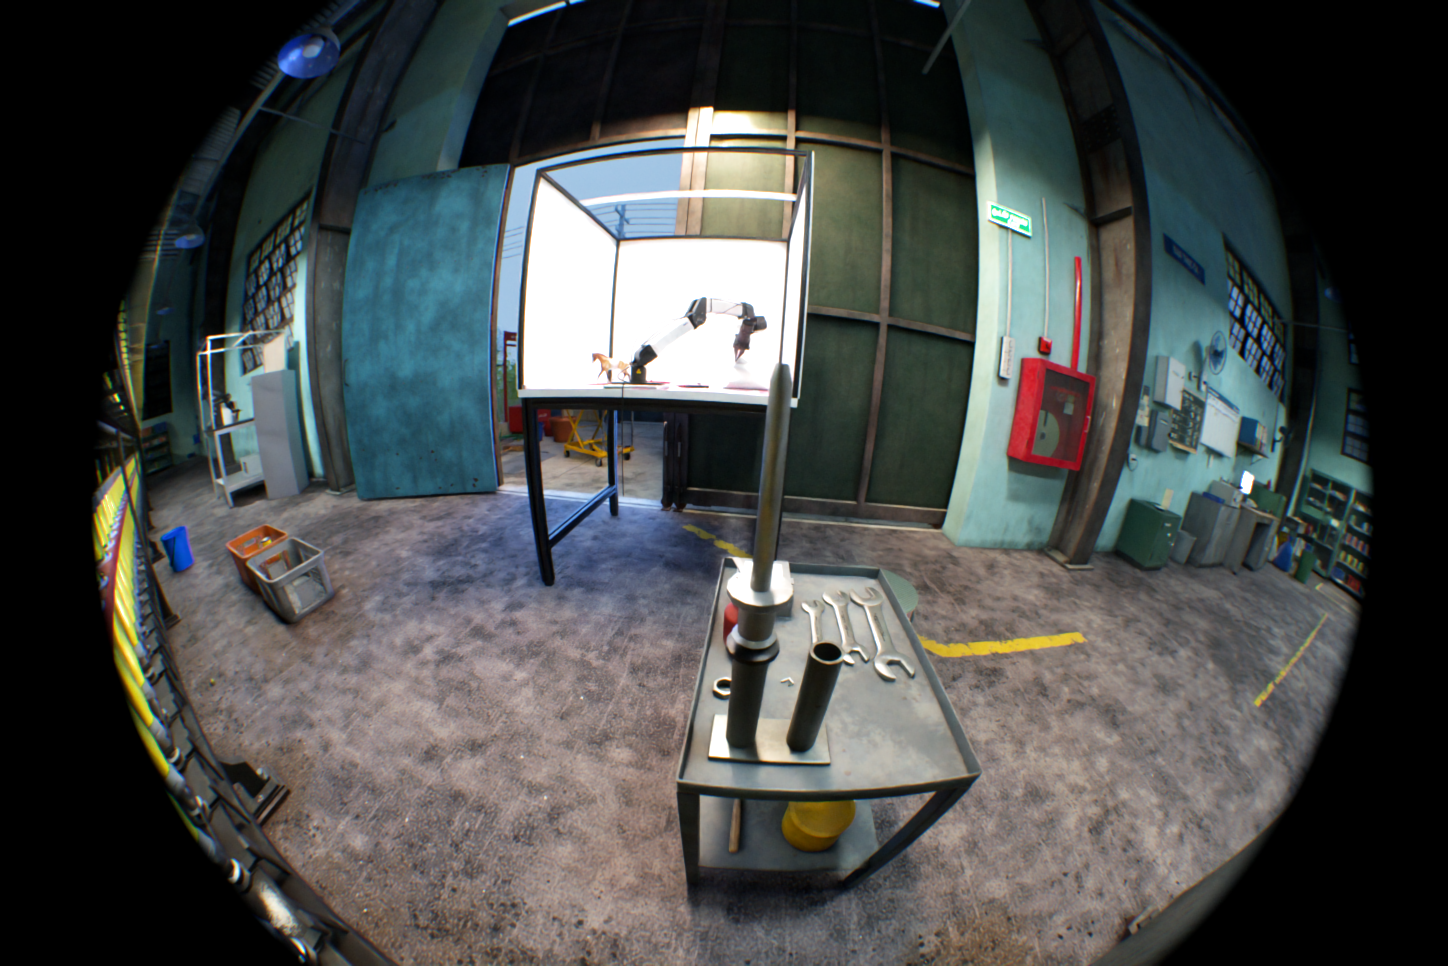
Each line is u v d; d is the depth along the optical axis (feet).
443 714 2.545
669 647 4.154
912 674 1.644
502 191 6.066
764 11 4.096
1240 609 3.153
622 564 5.951
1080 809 1.561
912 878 1.519
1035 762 2.254
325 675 2.270
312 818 0.859
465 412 7.704
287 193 4.427
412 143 4.723
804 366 7.491
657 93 5.391
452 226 5.923
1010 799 1.962
